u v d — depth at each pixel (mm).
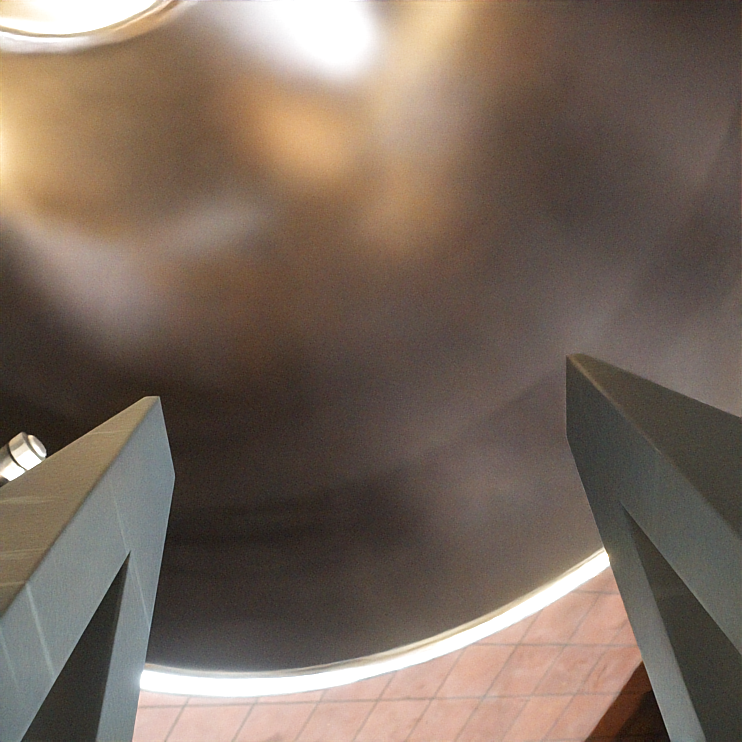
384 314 329
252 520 276
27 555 93
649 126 303
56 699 105
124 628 111
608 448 115
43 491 105
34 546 95
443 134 348
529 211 325
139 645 116
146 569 119
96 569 105
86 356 293
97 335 303
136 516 117
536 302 315
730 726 99
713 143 290
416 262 336
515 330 314
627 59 306
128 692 112
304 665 246
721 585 90
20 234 318
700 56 289
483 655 2517
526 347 311
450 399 309
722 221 288
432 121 351
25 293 296
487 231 330
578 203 316
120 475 112
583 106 317
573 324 307
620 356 297
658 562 109
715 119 288
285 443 299
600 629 2689
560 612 2568
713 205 290
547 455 293
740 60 280
